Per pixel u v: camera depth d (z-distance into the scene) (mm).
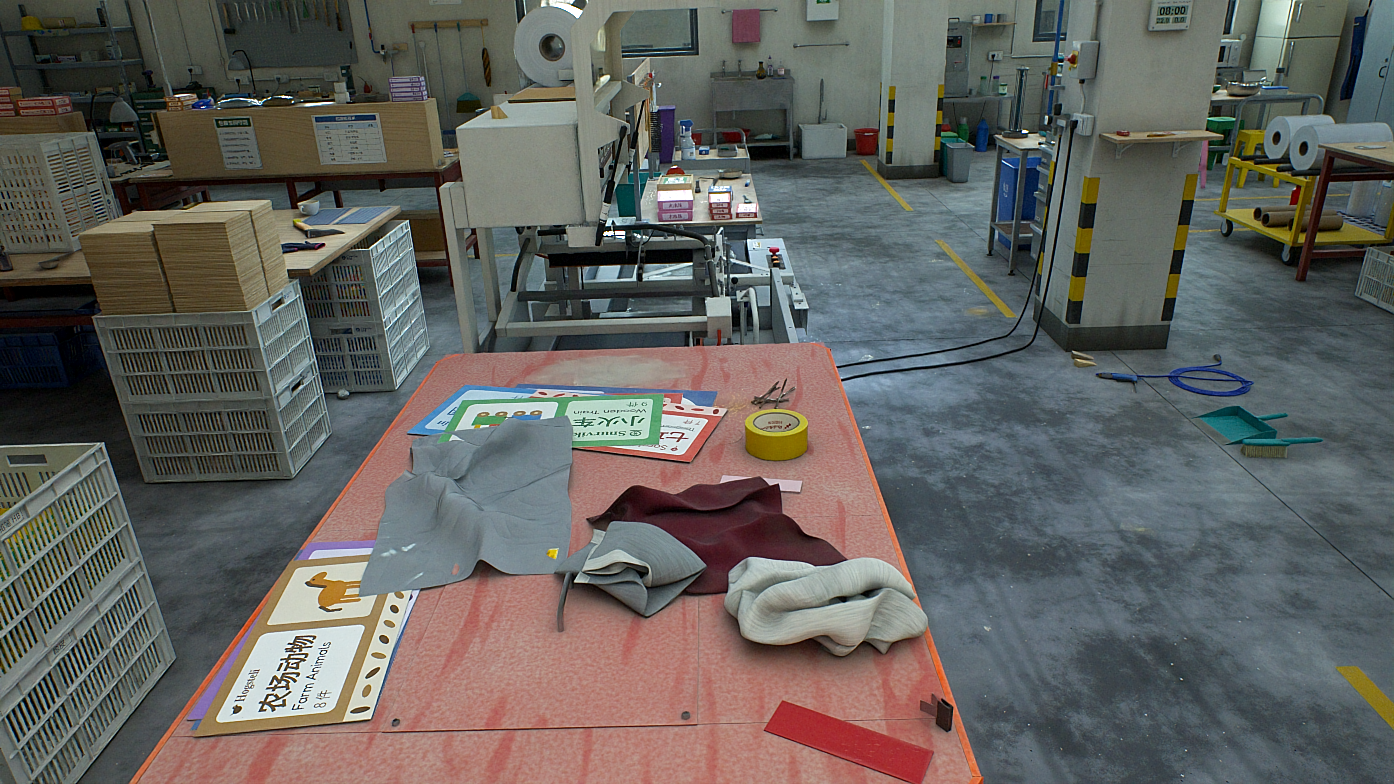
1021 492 3343
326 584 1246
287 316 3651
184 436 3564
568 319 3068
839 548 1288
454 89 10340
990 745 2238
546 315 3068
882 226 7157
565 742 970
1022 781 2133
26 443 4053
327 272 4205
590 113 2058
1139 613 2681
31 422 4264
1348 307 5042
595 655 1094
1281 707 2318
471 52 10180
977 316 5134
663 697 1024
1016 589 2810
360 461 3771
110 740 2364
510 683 1055
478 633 1141
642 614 1151
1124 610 2697
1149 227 4335
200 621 2815
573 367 1962
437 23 10044
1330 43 9462
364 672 1078
